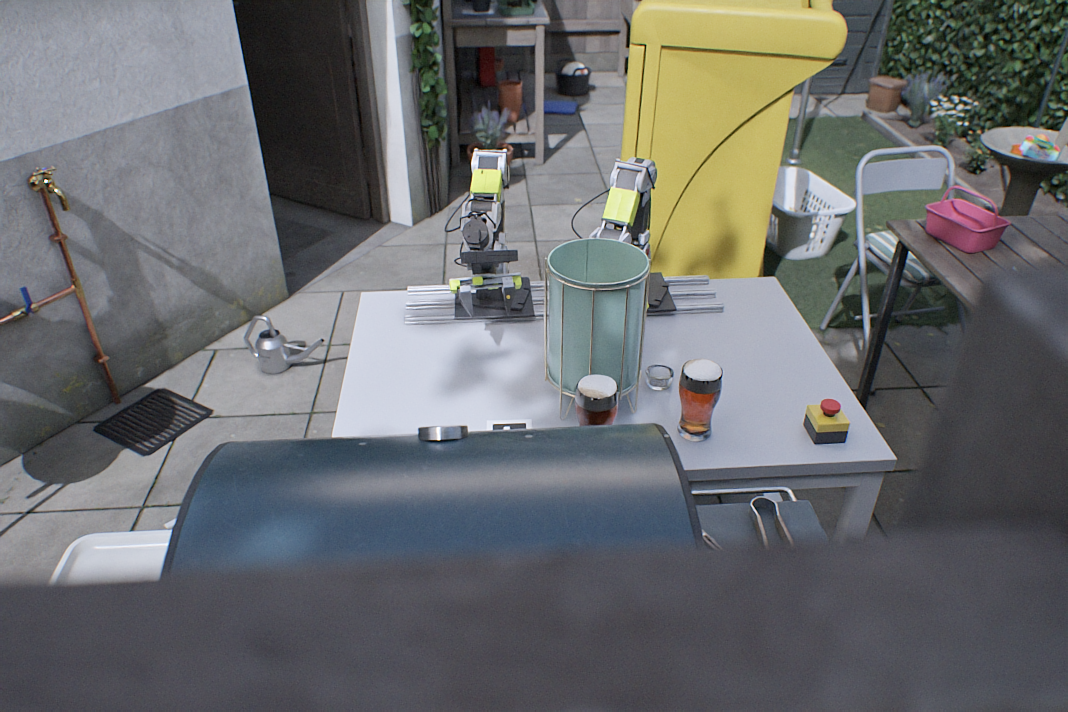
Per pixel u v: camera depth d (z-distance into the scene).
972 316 0.284
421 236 4.271
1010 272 0.272
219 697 0.196
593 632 0.211
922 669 0.202
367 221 4.436
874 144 5.394
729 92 2.833
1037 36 4.708
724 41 2.734
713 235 3.150
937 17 5.719
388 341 2.055
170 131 2.979
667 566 0.230
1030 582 0.224
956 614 0.216
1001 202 4.556
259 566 0.231
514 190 4.781
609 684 0.199
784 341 2.047
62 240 2.705
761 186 3.002
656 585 0.224
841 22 2.627
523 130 5.001
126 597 0.221
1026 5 4.775
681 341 2.049
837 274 3.889
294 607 0.218
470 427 1.767
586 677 0.200
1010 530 0.241
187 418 2.994
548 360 1.795
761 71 2.772
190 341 3.331
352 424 1.778
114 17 2.684
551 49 6.808
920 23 5.928
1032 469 0.255
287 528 0.991
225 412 3.029
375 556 0.966
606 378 1.623
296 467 1.083
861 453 1.691
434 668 0.203
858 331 3.478
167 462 2.798
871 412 3.012
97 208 2.823
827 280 3.849
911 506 0.330
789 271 3.920
